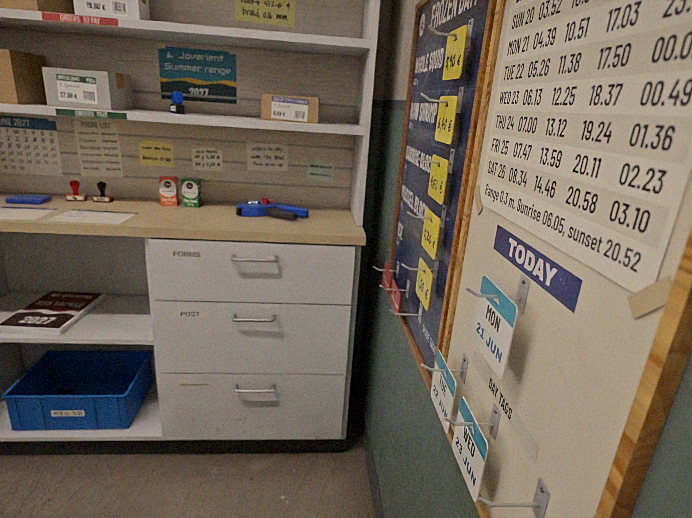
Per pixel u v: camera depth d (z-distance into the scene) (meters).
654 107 0.336
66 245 1.693
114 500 1.457
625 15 0.371
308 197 1.709
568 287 0.437
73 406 1.561
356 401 2.025
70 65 1.490
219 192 1.674
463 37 0.700
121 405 1.580
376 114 1.646
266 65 1.541
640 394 0.331
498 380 0.585
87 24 1.228
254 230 1.361
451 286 0.778
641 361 0.341
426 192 0.967
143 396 1.762
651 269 0.333
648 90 0.343
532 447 0.494
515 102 0.564
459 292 0.742
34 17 1.207
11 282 1.723
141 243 1.715
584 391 0.408
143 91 1.535
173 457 1.644
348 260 1.404
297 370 1.524
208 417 1.558
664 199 0.324
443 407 0.708
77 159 1.592
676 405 0.318
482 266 0.651
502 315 0.512
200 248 1.351
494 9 0.635
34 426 1.573
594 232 0.400
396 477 1.198
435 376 0.756
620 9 0.378
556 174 0.465
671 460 0.321
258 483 1.560
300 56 1.540
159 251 1.343
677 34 0.318
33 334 1.456
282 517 1.439
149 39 1.484
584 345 0.410
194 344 1.458
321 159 1.665
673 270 0.314
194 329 1.440
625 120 0.367
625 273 0.359
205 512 1.438
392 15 1.506
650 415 0.326
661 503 0.328
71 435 1.570
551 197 0.473
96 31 1.374
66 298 1.666
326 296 1.440
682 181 0.309
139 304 1.708
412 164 1.105
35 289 1.741
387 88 1.553
